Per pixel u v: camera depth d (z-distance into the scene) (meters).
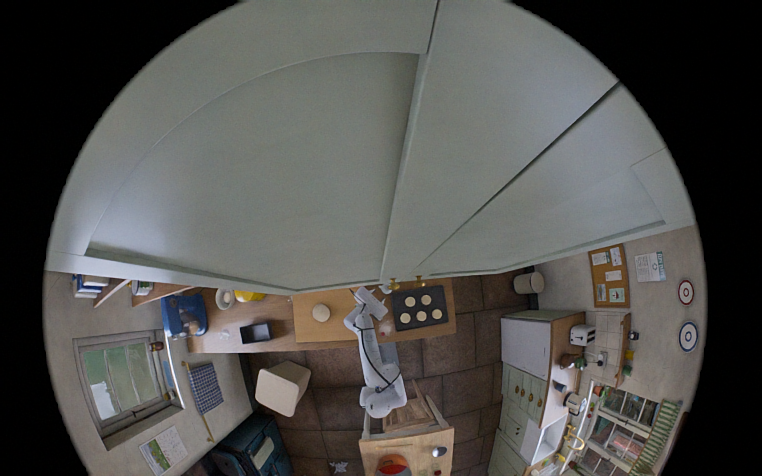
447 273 0.557
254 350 1.148
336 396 2.060
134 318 0.627
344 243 0.212
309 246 0.203
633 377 0.493
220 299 1.107
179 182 0.051
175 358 0.987
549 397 1.148
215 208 0.087
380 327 1.148
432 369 2.059
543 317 1.391
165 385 0.928
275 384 1.530
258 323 1.078
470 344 2.059
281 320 1.148
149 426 0.529
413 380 2.016
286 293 0.560
